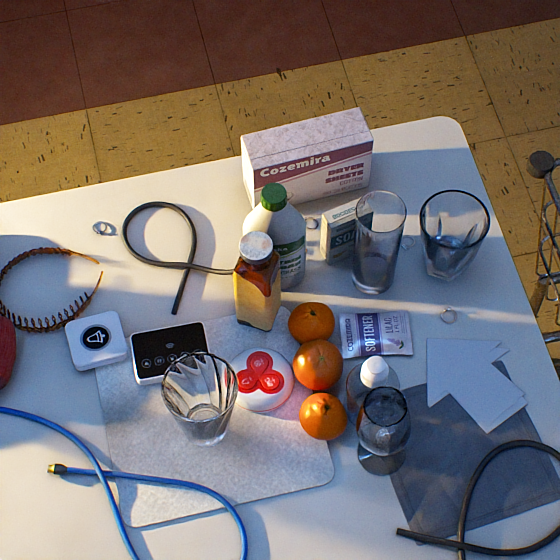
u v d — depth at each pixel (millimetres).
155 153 2769
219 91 2853
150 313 1604
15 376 1562
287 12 2968
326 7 2974
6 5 2984
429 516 1468
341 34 2933
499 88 2851
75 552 1450
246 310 1547
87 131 2800
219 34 2936
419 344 1580
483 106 2827
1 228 1669
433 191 1694
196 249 1651
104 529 1464
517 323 1594
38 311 1607
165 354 1554
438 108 2825
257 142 1599
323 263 1639
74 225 1671
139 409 1536
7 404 1543
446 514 1469
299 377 1521
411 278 1627
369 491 1484
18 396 1548
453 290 1618
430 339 1582
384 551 1448
